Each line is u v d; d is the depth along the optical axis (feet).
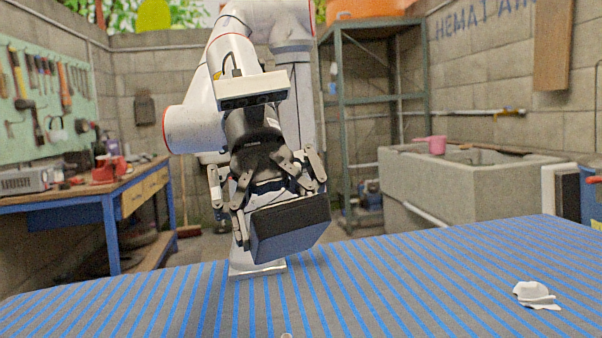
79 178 8.039
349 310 2.497
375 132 15.042
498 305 2.414
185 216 13.241
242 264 3.123
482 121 9.660
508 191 7.034
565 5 6.823
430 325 2.260
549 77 7.165
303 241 1.286
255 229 1.084
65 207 7.133
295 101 3.017
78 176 8.399
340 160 14.881
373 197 12.841
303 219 1.101
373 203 12.843
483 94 9.519
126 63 13.302
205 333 2.391
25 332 2.702
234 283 3.054
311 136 3.101
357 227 12.625
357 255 3.382
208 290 2.978
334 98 14.647
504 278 2.753
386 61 14.880
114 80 13.281
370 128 14.986
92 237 10.446
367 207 13.136
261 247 1.151
